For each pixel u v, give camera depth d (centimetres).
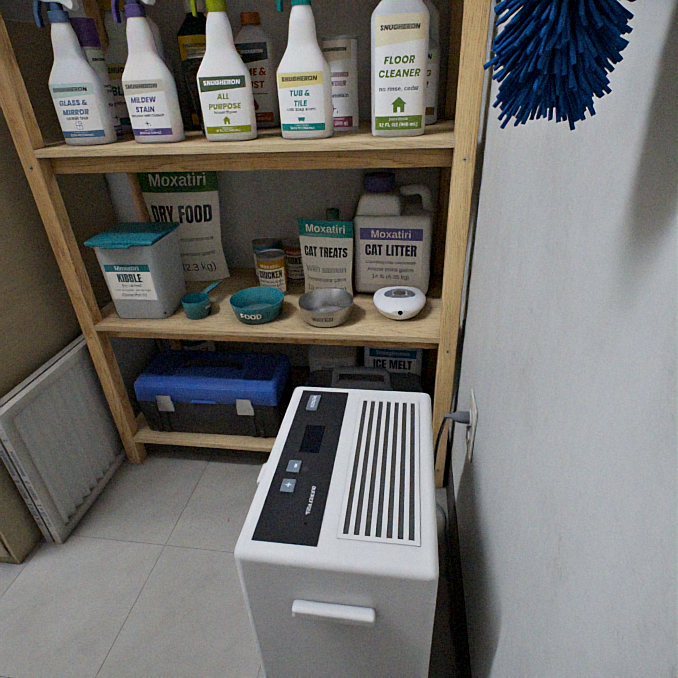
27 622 96.9
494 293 67.9
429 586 51.6
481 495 72.8
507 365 57.6
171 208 125.6
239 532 113.9
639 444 24.9
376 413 74.4
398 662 60.5
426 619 54.8
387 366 137.2
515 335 54.0
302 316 112.3
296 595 56.2
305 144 84.9
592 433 31.1
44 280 112.8
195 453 138.6
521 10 19.4
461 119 79.2
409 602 53.6
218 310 117.2
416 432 70.1
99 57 96.5
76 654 91.1
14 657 91.1
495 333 66.1
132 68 87.4
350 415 74.6
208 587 101.9
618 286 28.1
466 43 73.7
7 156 101.3
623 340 27.2
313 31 81.4
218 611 97.2
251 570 54.9
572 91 20.4
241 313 108.0
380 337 102.9
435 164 87.0
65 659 90.4
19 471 101.4
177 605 98.7
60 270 106.2
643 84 25.9
